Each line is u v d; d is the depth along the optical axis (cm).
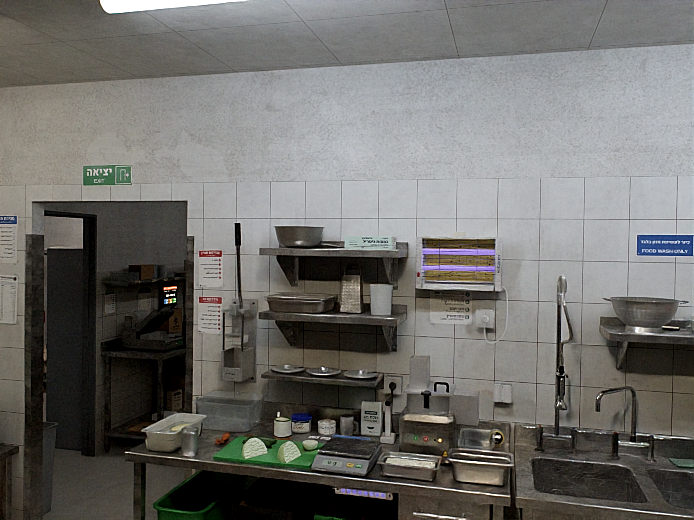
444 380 308.2
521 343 298.4
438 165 307.6
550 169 293.9
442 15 248.2
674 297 280.9
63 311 544.0
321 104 322.9
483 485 245.1
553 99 293.2
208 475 329.7
